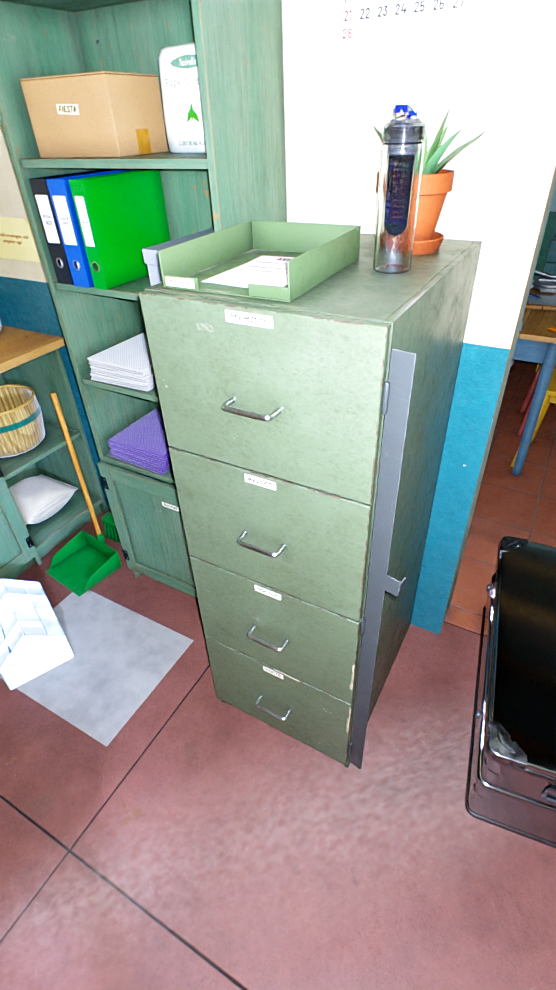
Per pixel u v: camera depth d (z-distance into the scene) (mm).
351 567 994
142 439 1741
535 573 1618
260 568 1144
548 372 2304
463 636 1859
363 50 1035
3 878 1314
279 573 1119
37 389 2225
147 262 1206
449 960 1156
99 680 1767
